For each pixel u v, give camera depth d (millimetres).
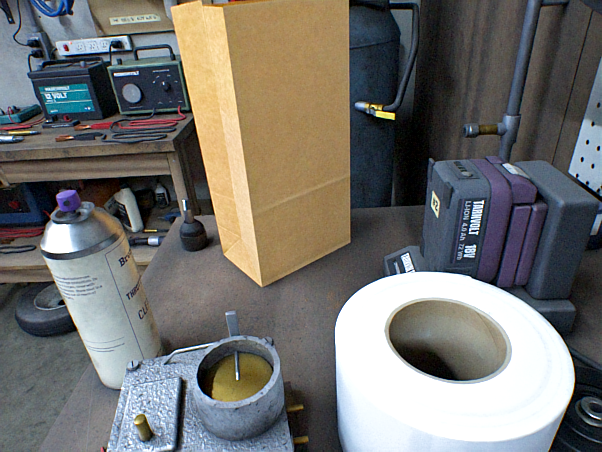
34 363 1713
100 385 405
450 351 339
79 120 1559
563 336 411
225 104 430
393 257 501
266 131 438
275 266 519
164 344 446
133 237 1700
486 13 938
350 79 1074
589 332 413
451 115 1217
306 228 527
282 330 450
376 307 316
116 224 347
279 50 415
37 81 1495
